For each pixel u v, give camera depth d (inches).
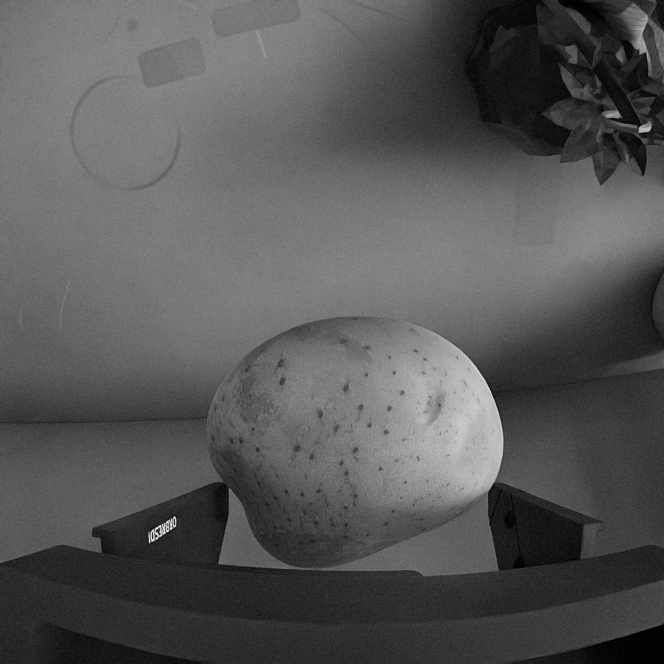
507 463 9.82
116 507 10.28
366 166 8.32
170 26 6.82
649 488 8.49
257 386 4.89
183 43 7.02
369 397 4.67
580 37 4.62
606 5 5.28
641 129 4.29
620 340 10.42
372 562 8.62
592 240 8.96
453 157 8.15
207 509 5.09
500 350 10.68
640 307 9.85
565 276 9.48
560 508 3.87
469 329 10.35
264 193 8.67
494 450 5.15
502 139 7.90
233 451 4.91
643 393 10.43
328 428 4.60
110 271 9.71
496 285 9.68
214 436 5.11
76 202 8.75
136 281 9.85
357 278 9.69
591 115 4.97
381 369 4.79
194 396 11.82
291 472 4.66
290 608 2.06
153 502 10.32
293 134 8.01
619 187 8.24
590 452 9.57
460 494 4.90
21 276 9.82
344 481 4.61
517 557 4.42
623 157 5.10
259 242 9.27
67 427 12.57
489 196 8.55
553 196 8.47
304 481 4.65
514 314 10.09
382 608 2.07
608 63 4.47
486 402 5.26
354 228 9.04
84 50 6.94
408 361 4.90
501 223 8.86
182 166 8.36
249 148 8.16
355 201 8.72
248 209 8.86
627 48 5.96
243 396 4.93
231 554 9.11
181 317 10.38
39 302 10.25
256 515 5.17
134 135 7.98
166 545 3.85
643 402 10.23
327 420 4.61
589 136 5.08
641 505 8.25
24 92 7.29
